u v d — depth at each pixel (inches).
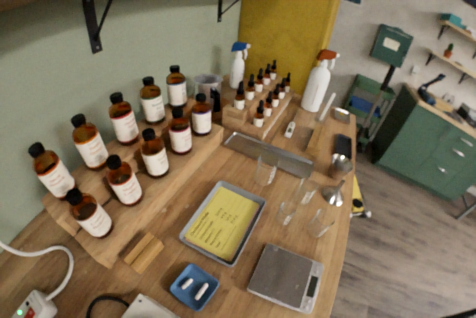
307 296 12.00
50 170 9.12
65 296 10.07
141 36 18.34
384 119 80.07
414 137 58.52
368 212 56.52
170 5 19.34
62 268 11.47
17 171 11.40
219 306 11.80
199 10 24.01
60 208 10.52
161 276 12.80
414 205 63.04
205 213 16.72
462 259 44.93
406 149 62.88
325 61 26.12
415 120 54.99
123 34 16.25
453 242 50.43
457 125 45.80
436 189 63.78
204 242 14.87
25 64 9.28
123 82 19.24
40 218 13.90
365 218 58.20
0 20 6.03
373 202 63.14
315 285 12.60
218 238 15.23
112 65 16.96
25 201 12.67
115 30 15.21
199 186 19.02
